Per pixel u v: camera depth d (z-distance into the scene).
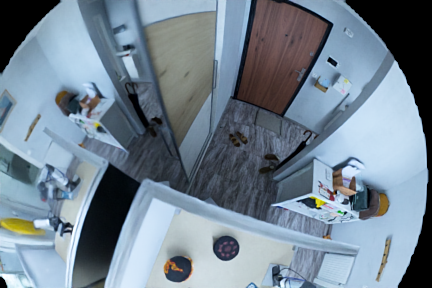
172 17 0.275
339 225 1.337
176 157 0.921
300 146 1.313
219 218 0.392
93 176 0.305
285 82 1.562
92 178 0.303
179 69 0.553
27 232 0.095
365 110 0.350
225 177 1.845
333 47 0.587
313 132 2.120
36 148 0.117
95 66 0.169
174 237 0.955
